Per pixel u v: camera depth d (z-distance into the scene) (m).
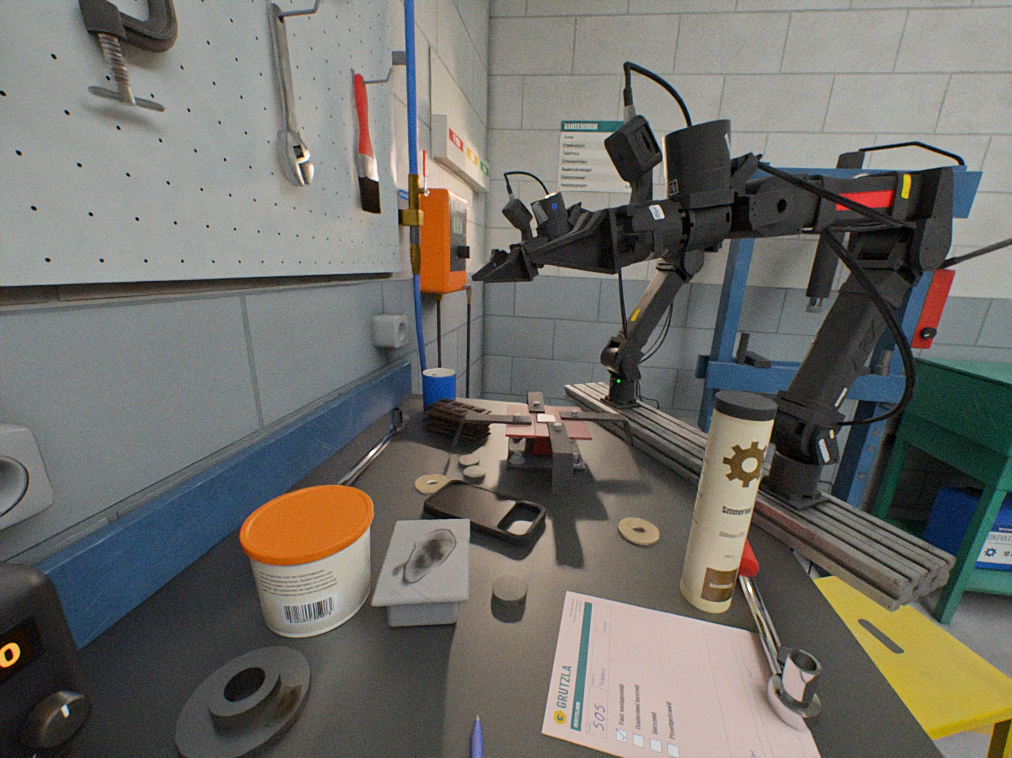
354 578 0.401
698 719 0.332
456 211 1.115
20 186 0.300
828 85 1.551
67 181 0.327
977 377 1.455
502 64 1.675
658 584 0.472
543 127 1.718
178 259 0.423
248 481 0.543
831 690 0.361
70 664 0.276
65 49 0.319
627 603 0.444
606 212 0.373
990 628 1.535
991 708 0.600
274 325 0.597
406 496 0.622
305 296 0.661
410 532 0.469
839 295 0.549
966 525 1.571
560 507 0.613
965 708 0.598
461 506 0.582
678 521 0.593
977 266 1.648
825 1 1.485
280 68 0.518
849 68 1.529
